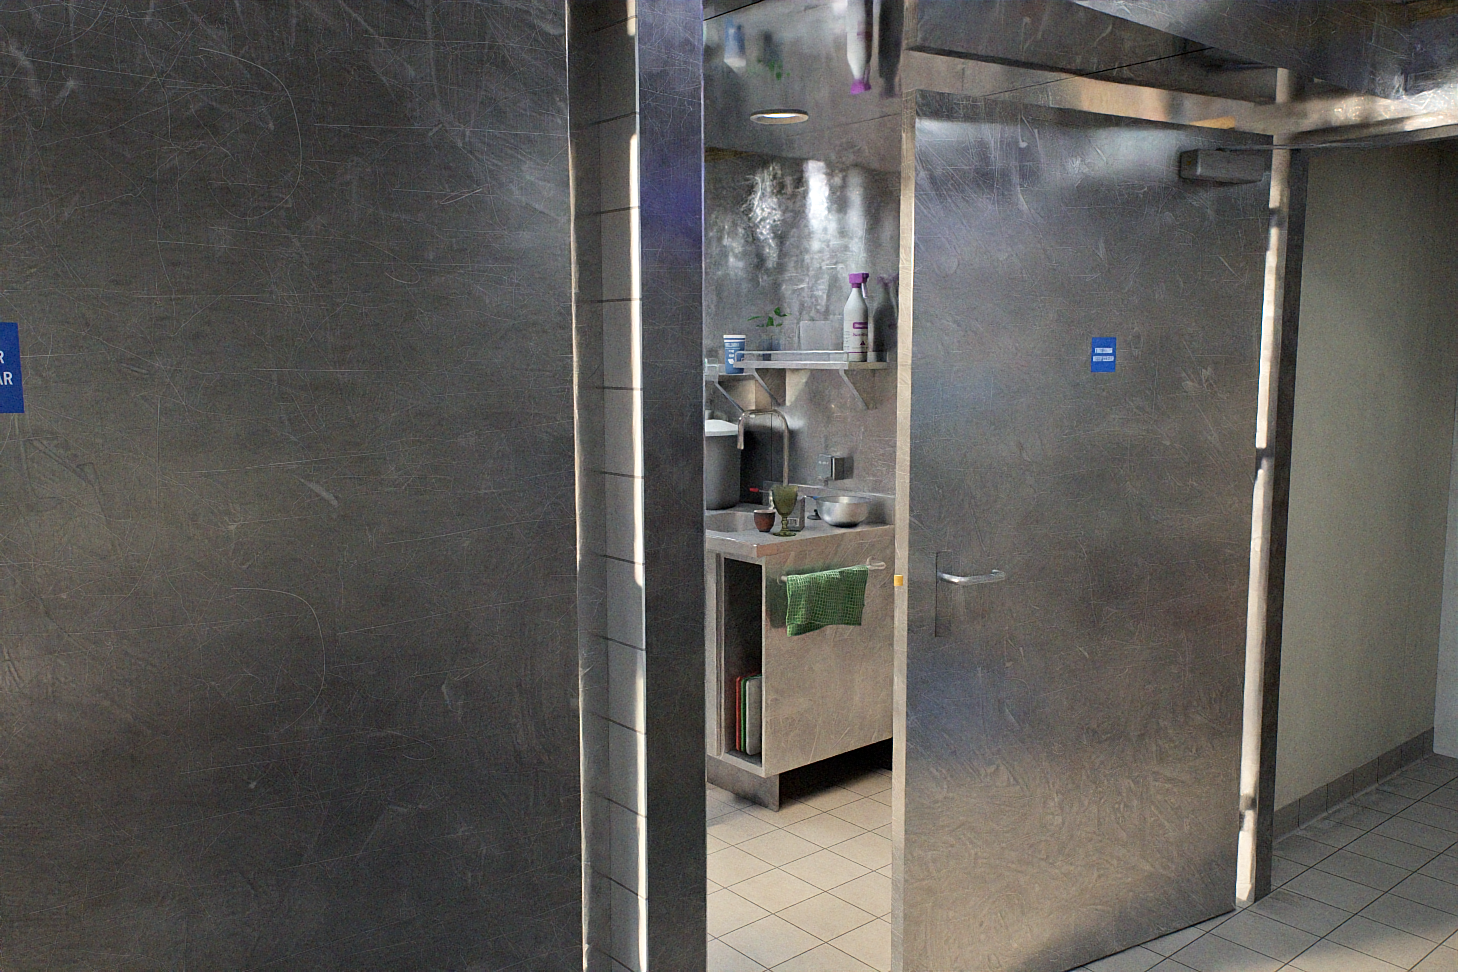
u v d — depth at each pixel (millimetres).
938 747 2597
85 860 1127
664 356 1401
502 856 1343
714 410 4839
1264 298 3094
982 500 2592
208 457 1145
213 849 1184
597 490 1443
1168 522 2910
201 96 1112
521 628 1327
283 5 1140
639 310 1372
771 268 4513
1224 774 3119
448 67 1225
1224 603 3051
